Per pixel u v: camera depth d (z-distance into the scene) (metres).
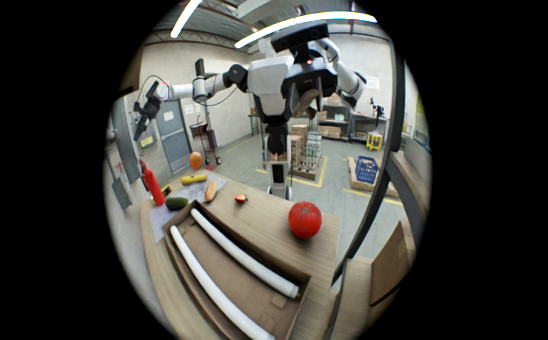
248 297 0.200
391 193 1.380
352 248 0.426
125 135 0.417
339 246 1.072
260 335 0.126
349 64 2.972
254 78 0.522
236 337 0.128
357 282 0.352
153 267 0.224
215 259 0.274
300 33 0.162
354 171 1.961
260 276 0.221
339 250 1.037
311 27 0.146
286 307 0.178
